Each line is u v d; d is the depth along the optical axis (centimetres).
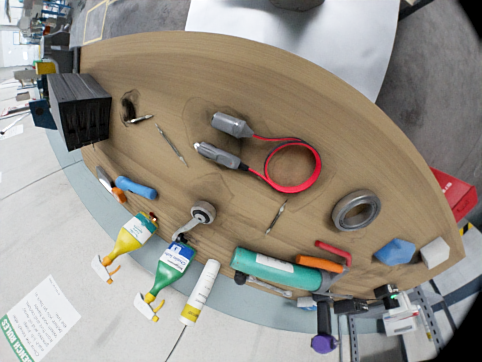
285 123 13.4
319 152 12.7
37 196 34.8
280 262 21.9
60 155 61.5
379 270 11.8
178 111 18.8
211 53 12.9
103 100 22.7
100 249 36.0
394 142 6.9
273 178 17.0
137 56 16.9
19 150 43.0
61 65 21.6
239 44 11.2
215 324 26.5
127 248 31.5
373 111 7.5
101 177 50.8
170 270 30.5
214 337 22.2
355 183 11.4
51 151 59.6
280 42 19.7
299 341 18.7
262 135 15.3
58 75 16.8
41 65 43.5
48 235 27.4
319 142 12.3
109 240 40.7
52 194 40.8
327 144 11.9
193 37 12.5
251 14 18.5
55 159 56.9
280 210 18.1
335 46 14.4
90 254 32.4
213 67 13.8
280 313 31.0
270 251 24.3
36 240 22.7
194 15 22.8
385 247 10.1
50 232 28.8
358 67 13.8
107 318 18.1
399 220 8.1
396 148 6.9
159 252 45.5
